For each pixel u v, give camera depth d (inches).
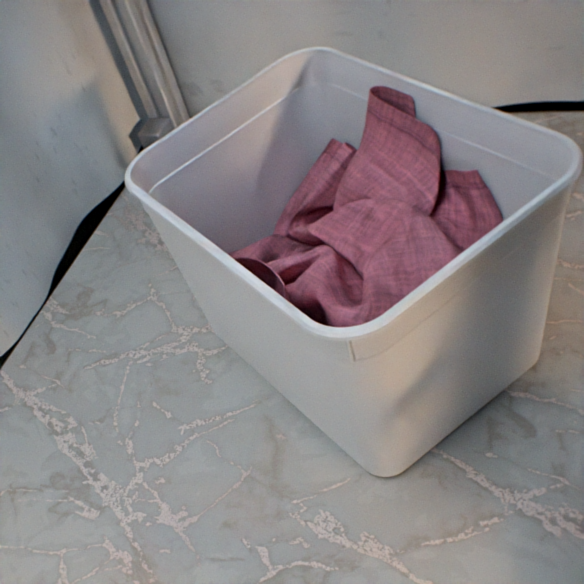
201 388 20.88
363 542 16.60
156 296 23.88
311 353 14.26
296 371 16.39
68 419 21.73
